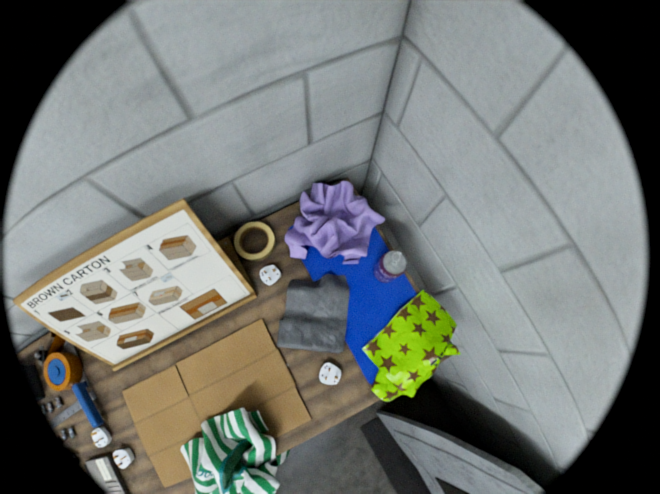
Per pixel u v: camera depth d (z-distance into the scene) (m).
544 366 0.556
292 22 0.363
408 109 0.586
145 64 0.314
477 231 0.578
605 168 0.280
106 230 0.547
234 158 0.565
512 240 0.494
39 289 0.486
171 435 0.661
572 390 0.494
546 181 0.371
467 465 0.860
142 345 0.697
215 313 0.730
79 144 0.355
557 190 0.361
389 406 1.479
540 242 0.434
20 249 0.440
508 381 0.733
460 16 0.352
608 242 0.318
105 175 0.430
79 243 0.532
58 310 0.532
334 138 0.676
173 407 0.680
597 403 0.429
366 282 0.764
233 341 0.723
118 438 0.661
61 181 0.387
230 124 0.480
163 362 0.716
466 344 0.887
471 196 0.543
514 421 0.795
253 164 0.613
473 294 0.708
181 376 0.703
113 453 0.630
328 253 0.727
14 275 0.480
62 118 0.306
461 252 0.671
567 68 0.261
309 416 0.676
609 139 0.258
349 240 0.783
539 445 0.699
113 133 0.374
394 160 0.753
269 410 0.679
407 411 1.471
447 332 0.700
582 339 0.426
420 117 0.564
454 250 0.696
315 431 0.673
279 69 0.427
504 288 0.578
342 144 0.717
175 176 0.523
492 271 0.591
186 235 0.564
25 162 0.316
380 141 0.771
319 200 0.782
